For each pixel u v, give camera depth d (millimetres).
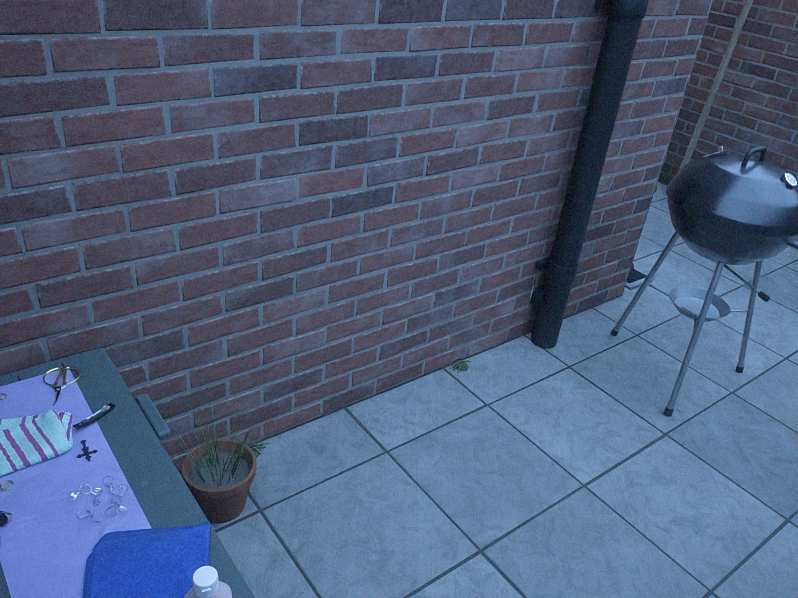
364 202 1981
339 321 2159
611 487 2170
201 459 1836
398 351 2411
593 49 2281
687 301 2634
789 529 2087
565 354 2786
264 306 1940
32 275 1490
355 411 2364
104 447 1300
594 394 2577
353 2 1653
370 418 2341
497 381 2587
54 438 1273
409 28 1791
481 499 2073
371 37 1732
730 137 4219
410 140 1975
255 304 1918
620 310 3135
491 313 2654
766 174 2215
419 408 2411
